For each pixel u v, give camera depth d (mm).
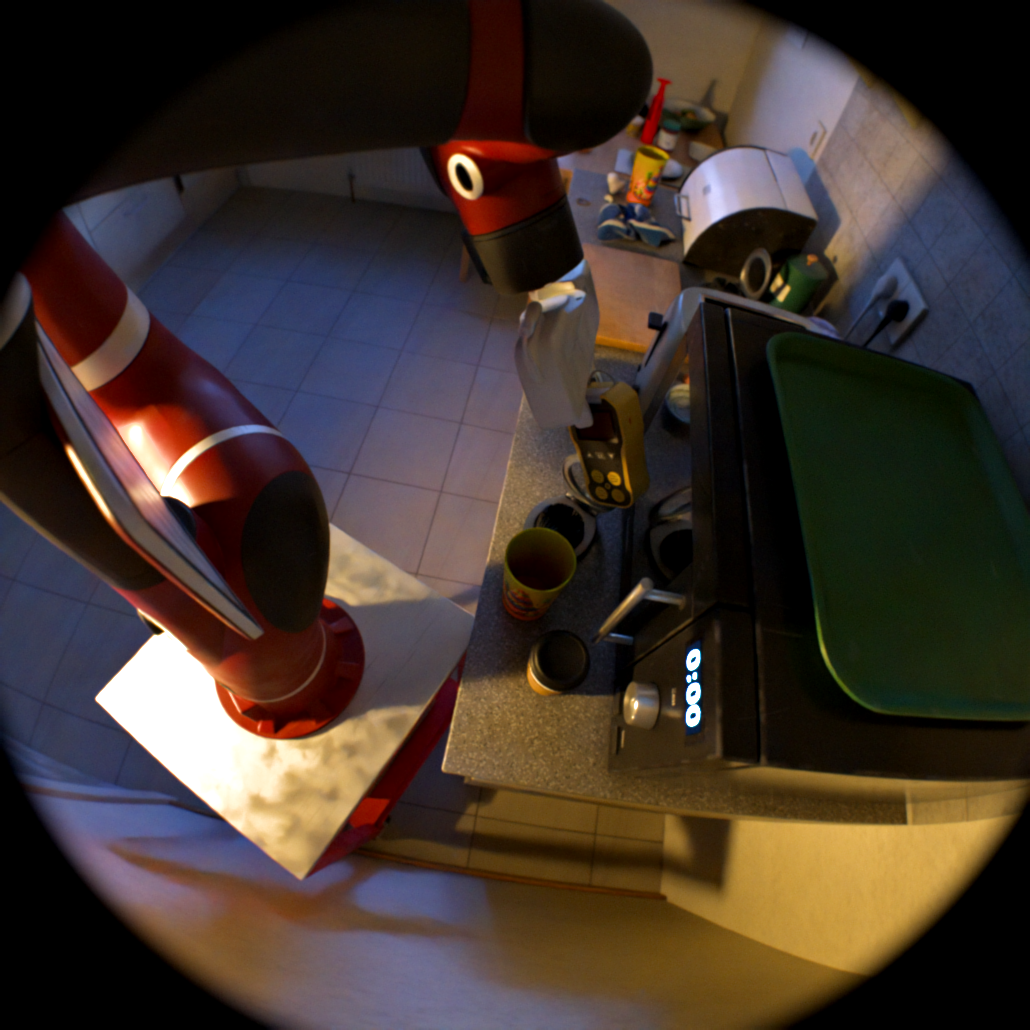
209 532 381
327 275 2284
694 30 1746
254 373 1936
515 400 2041
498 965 552
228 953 398
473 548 1688
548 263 372
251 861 821
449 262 2441
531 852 1273
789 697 340
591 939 738
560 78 197
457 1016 385
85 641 1356
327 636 643
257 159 177
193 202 2202
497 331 2232
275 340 2038
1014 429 537
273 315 2112
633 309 958
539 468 765
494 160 298
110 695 624
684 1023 414
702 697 358
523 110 203
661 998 491
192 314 2061
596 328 502
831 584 386
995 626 388
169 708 630
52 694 1265
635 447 490
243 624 289
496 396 2038
